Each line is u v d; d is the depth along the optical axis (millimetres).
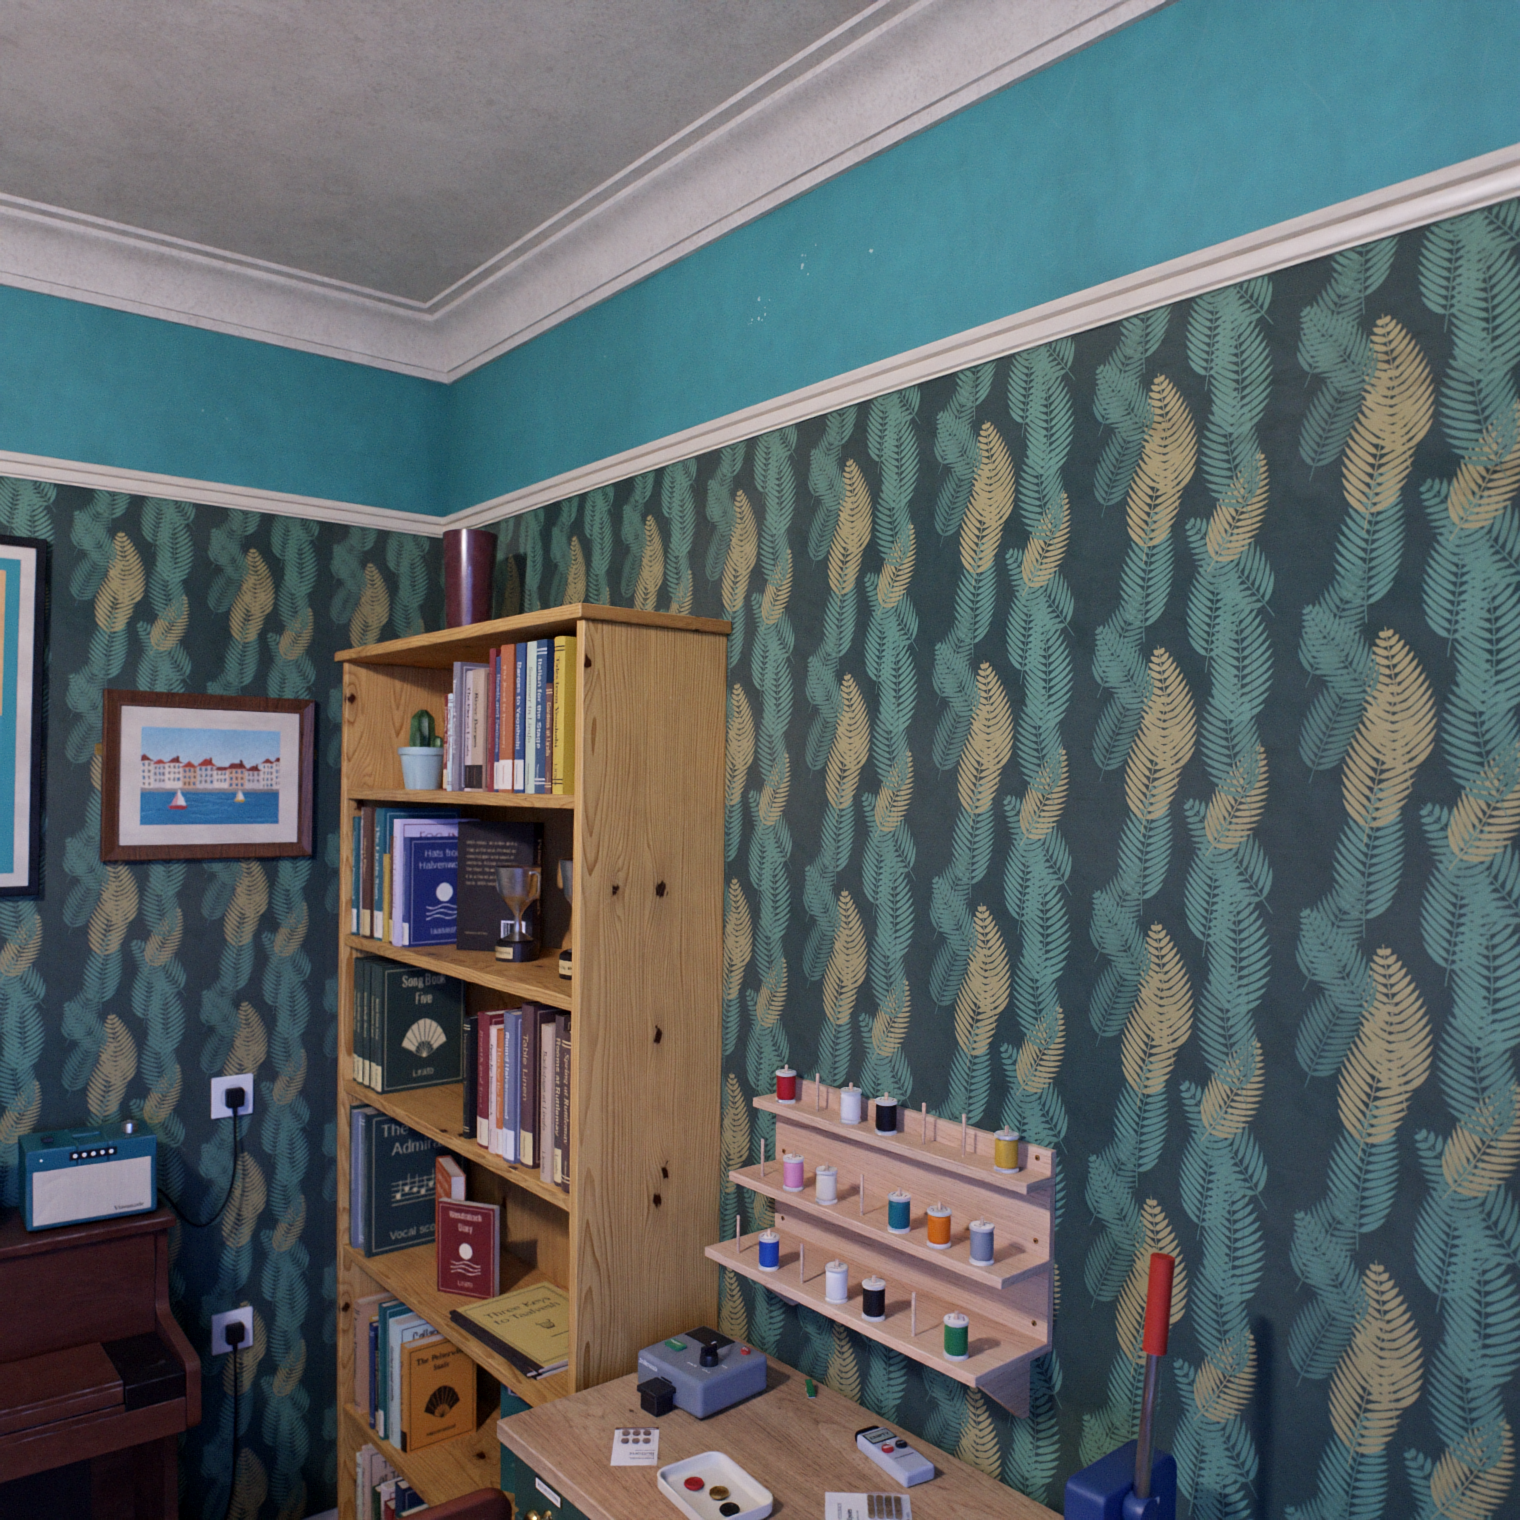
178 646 2461
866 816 1769
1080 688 1490
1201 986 1358
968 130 1642
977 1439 1586
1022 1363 1461
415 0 1613
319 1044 2647
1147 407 1423
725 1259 1762
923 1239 1560
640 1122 1908
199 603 2487
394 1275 2394
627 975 1893
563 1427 1649
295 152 2019
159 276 2394
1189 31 1385
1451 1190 1148
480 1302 2237
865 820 1770
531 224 2292
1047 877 1522
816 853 1849
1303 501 1277
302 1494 2609
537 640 1985
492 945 2340
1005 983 1569
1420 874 1179
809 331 1884
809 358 1883
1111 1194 1440
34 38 1682
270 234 2332
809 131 1836
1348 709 1237
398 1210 2522
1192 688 1374
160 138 1967
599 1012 1860
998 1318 1551
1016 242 1577
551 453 2482
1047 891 1522
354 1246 2526
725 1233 2000
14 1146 2262
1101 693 1467
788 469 1915
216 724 2499
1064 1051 1497
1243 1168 1313
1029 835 1545
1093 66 1487
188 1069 2469
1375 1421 1195
